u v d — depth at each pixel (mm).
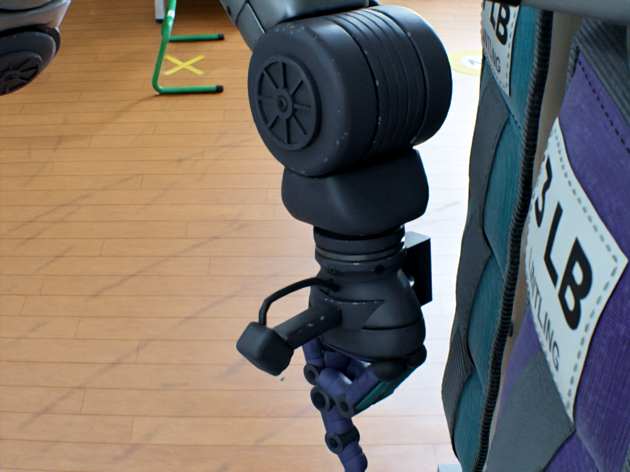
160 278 2197
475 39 3418
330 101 350
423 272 432
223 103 2939
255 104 386
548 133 434
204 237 2337
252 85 383
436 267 2254
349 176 376
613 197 216
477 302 418
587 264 219
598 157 227
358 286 399
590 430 224
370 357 402
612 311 209
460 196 2517
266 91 375
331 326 395
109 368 1938
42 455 1727
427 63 371
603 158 226
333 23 361
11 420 1798
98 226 2368
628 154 219
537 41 326
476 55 3288
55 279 2183
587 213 223
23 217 2396
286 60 358
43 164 2621
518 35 339
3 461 1707
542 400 273
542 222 255
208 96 2978
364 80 352
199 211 2432
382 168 386
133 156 2661
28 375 1909
